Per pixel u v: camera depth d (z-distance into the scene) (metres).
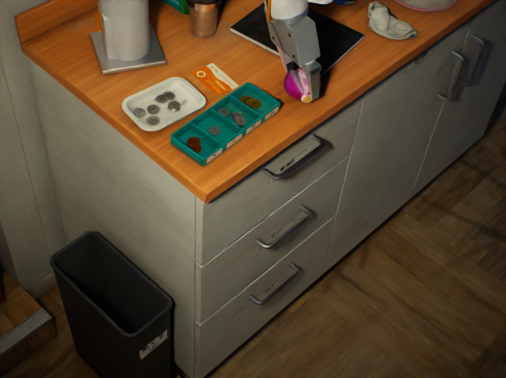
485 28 1.893
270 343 2.049
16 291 1.979
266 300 1.761
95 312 1.630
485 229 2.375
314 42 1.301
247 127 1.350
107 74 1.446
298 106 1.428
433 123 2.032
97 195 1.663
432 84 1.844
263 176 1.441
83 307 1.677
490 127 2.690
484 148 2.616
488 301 2.195
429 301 2.179
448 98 1.902
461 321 2.143
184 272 1.542
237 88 1.416
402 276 2.230
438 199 2.443
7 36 1.479
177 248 1.502
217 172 1.301
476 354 2.076
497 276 2.257
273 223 1.613
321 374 2.000
